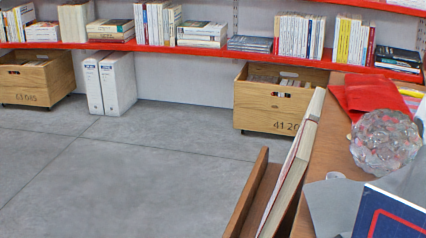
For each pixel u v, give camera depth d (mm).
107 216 1990
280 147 2401
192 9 2512
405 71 2040
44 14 2856
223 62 2647
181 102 2914
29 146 2553
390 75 2068
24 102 2915
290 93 2252
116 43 2535
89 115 2835
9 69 2792
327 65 2164
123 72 2717
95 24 2530
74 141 2565
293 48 2199
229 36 2536
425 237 168
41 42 2691
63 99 3078
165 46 2431
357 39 2048
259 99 2332
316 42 2134
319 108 811
